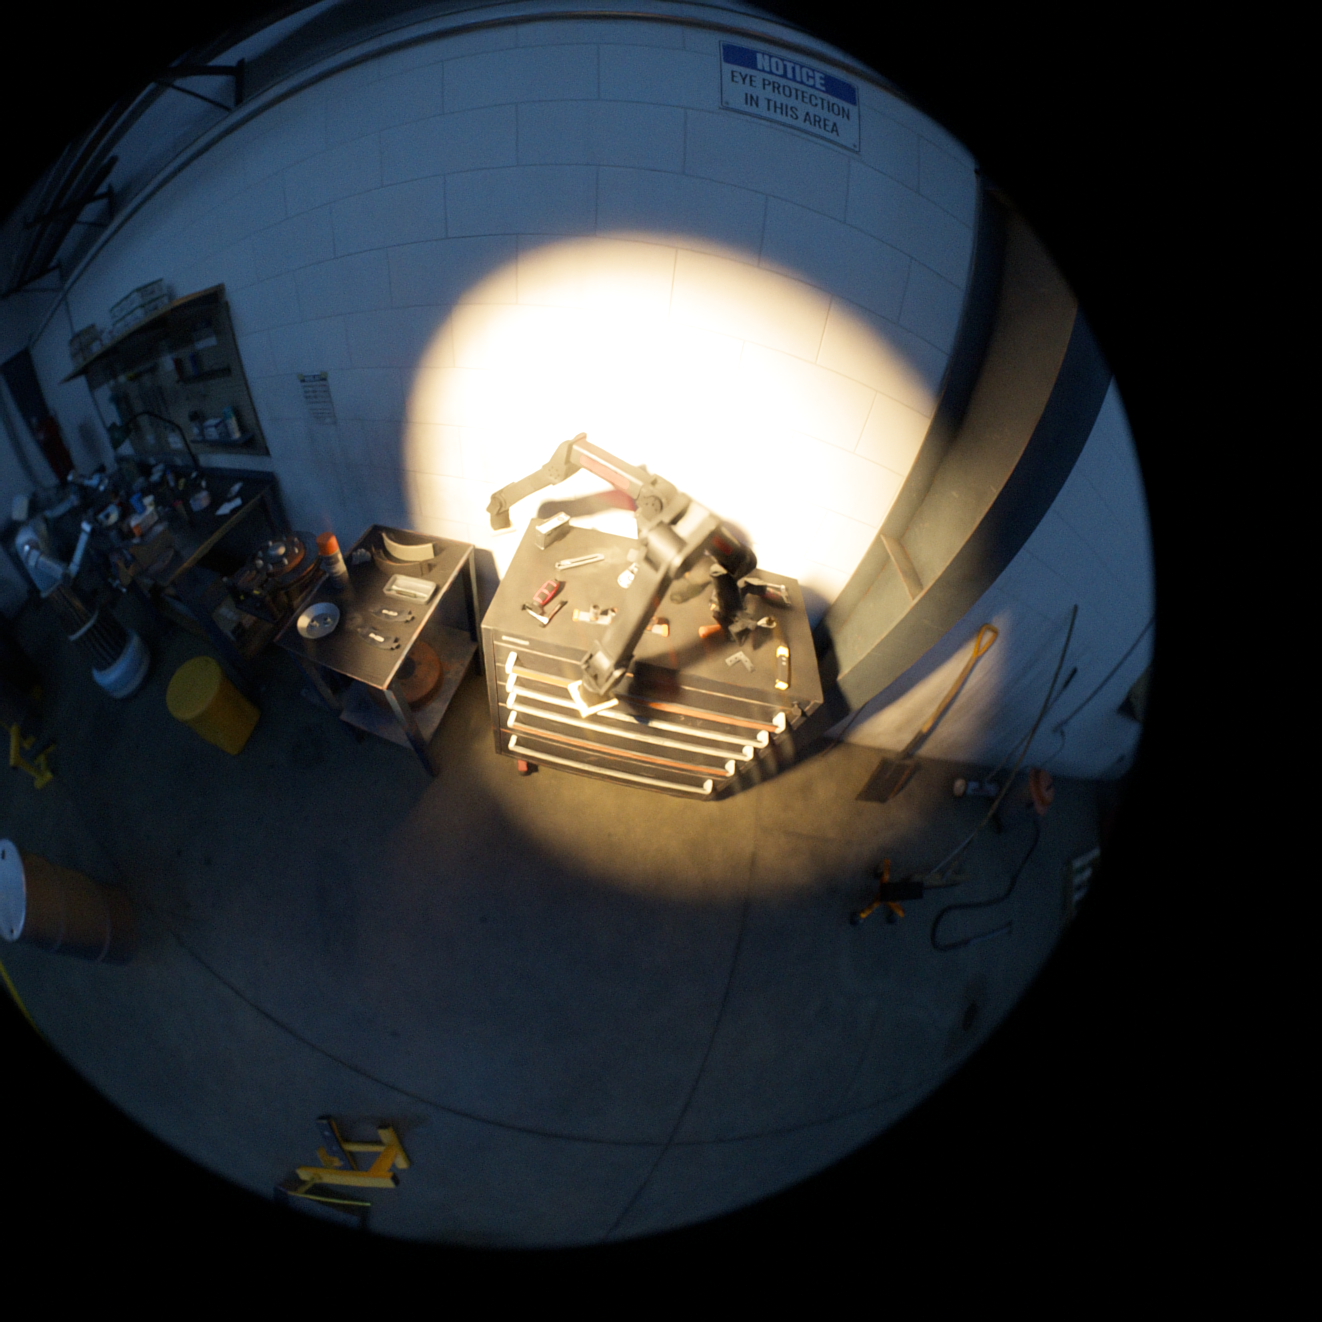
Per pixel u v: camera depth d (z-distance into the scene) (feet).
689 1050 2.698
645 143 1.604
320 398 4.328
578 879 4.548
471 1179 1.309
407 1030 3.056
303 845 4.687
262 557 4.496
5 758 4.081
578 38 0.870
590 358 3.185
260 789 5.184
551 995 3.473
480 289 2.975
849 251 1.584
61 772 4.482
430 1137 1.854
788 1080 1.897
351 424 4.522
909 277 1.420
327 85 1.306
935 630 2.360
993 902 2.315
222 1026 2.472
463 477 4.614
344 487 5.353
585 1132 1.944
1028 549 2.041
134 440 6.222
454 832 4.998
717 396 3.010
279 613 4.325
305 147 1.919
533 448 4.056
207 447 5.586
